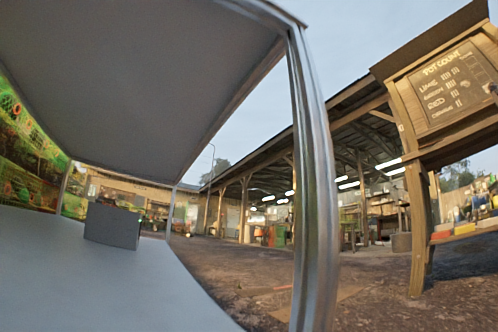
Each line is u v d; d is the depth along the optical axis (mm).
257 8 295
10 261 106
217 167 33075
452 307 236
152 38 390
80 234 724
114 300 229
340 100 3036
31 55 263
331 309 155
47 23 199
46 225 528
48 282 147
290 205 10479
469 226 407
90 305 168
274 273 1599
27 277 111
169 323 216
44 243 308
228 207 12719
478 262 406
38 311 71
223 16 346
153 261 665
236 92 563
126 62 457
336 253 181
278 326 557
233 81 560
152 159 1282
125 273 412
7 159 448
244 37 404
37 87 428
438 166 819
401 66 1204
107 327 135
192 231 11136
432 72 922
